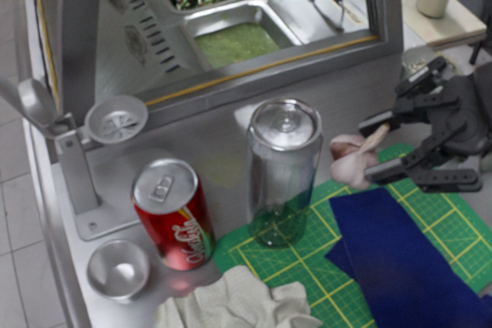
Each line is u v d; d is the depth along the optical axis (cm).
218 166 58.9
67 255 51.2
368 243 51.4
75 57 49.2
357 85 67.7
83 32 47.3
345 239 51.5
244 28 81.4
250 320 45.8
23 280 145.5
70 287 48.8
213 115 64.2
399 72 69.7
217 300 46.7
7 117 192.2
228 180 57.6
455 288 46.6
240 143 61.1
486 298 46.3
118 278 49.4
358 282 48.5
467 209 54.0
